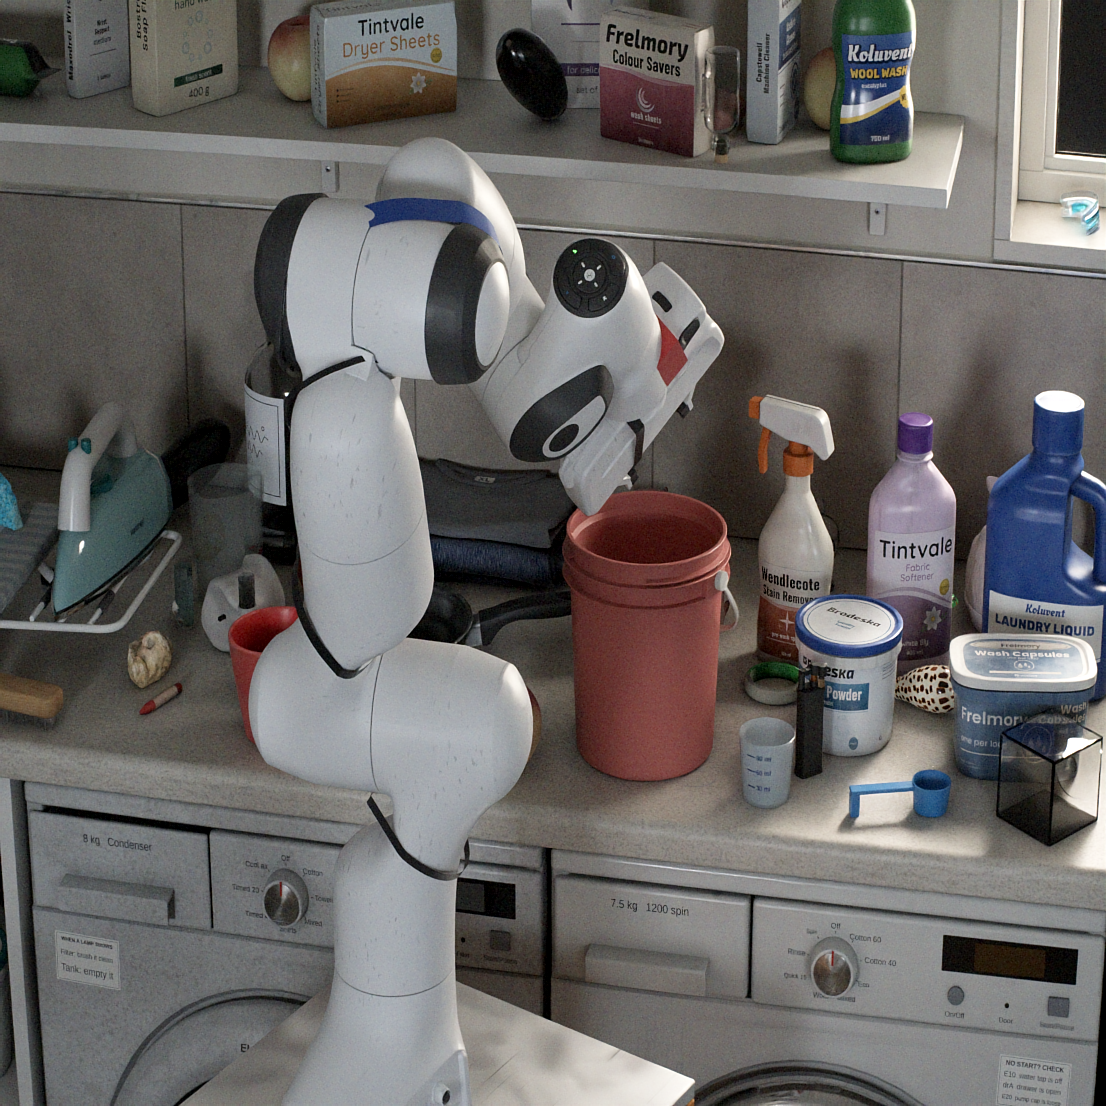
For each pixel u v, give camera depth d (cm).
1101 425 348.9
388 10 336.3
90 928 328.5
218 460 364.7
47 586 352.7
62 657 337.0
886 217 348.3
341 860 263.0
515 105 345.1
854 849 301.4
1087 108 354.5
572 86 343.1
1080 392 348.3
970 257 347.3
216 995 327.8
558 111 337.8
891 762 315.8
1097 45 351.9
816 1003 310.9
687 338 288.2
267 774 314.3
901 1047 310.7
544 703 327.5
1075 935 302.4
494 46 352.7
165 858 323.1
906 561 327.3
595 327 273.1
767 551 331.0
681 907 311.0
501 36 330.9
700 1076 317.0
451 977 265.5
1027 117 353.7
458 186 247.0
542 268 358.6
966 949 305.2
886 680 315.5
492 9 351.4
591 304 272.8
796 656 332.7
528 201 357.5
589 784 312.2
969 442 353.2
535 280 359.3
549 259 358.1
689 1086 278.0
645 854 306.4
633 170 327.0
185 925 325.2
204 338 371.1
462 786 254.4
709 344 295.8
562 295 273.6
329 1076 262.1
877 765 315.2
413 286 237.2
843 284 350.9
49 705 320.3
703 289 355.0
